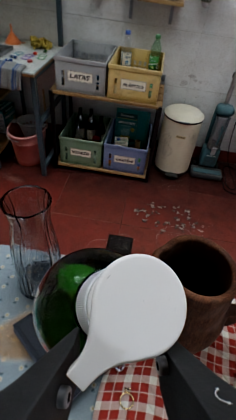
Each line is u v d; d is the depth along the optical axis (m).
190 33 1.879
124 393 0.405
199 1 1.759
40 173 2.122
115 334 0.085
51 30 1.975
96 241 1.707
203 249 0.413
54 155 2.111
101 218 1.849
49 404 0.078
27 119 2.188
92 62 1.651
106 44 1.946
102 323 0.085
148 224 1.854
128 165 2.110
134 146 2.288
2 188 1.961
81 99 2.282
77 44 1.970
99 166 2.151
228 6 1.757
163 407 0.401
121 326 0.086
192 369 0.083
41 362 0.088
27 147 2.035
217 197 2.131
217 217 1.971
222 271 0.405
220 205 2.067
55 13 1.903
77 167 2.161
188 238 0.402
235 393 0.072
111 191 2.056
